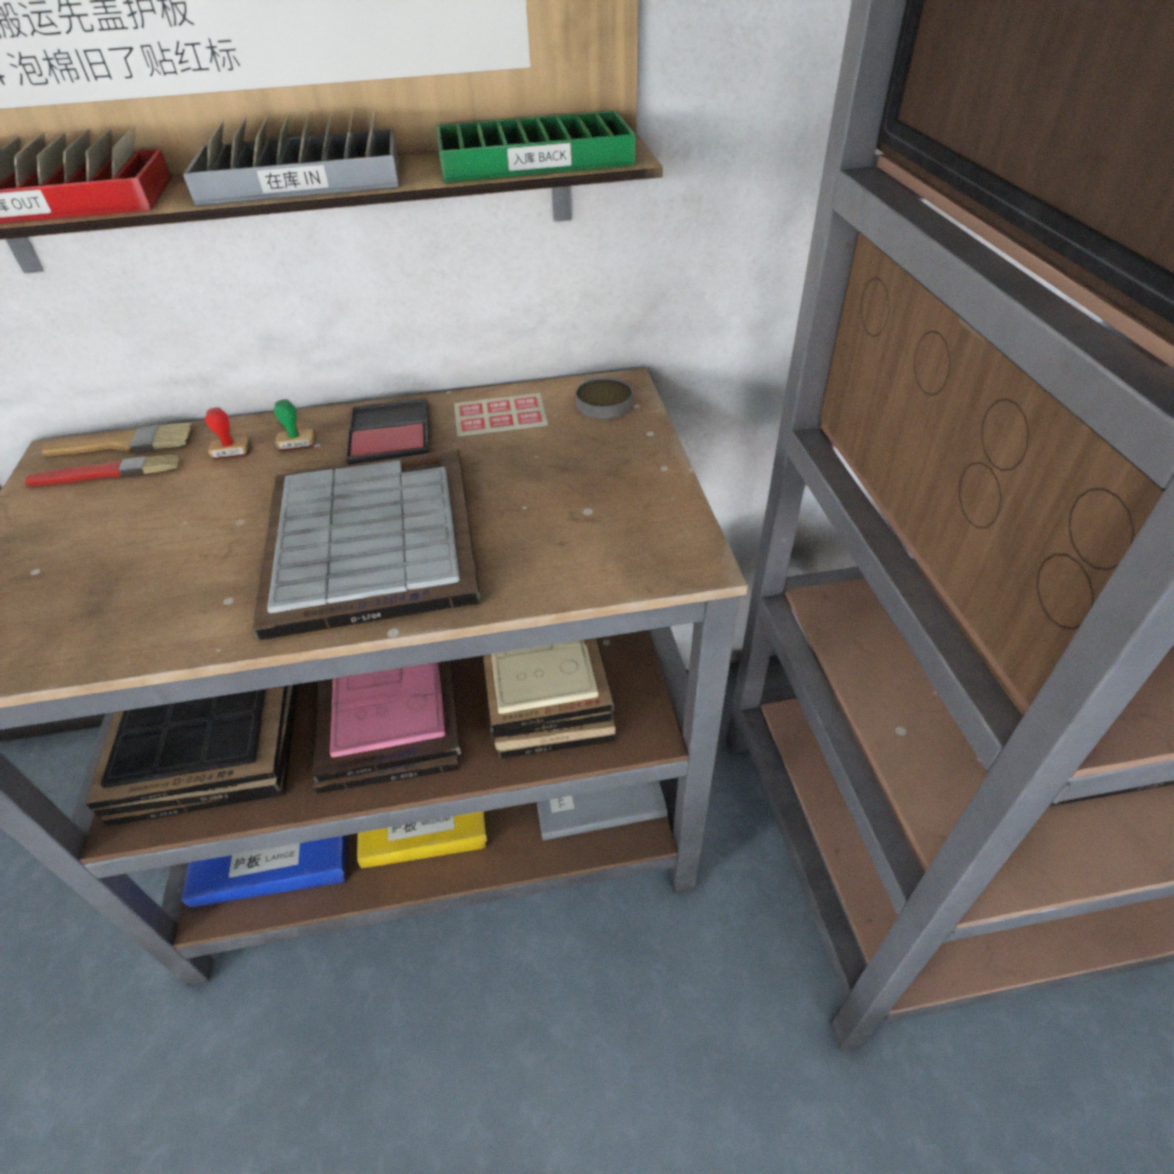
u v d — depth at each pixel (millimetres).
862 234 865
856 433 947
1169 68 482
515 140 934
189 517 970
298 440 1060
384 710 1100
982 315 621
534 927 1372
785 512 1154
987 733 698
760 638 1356
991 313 610
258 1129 1170
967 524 749
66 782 1620
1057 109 575
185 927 1235
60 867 1005
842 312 938
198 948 1231
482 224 1023
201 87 860
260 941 1252
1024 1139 1129
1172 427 464
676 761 1092
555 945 1349
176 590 875
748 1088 1186
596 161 867
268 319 1061
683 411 1284
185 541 936
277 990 1311
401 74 884
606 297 1123
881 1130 1142
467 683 1193
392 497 946
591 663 1098
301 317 1066
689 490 974
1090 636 555
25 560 921
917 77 736
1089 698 566
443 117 921
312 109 893
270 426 1116
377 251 1023
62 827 982
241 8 819
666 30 908
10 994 1321
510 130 925
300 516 923
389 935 1371
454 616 830
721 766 1594
